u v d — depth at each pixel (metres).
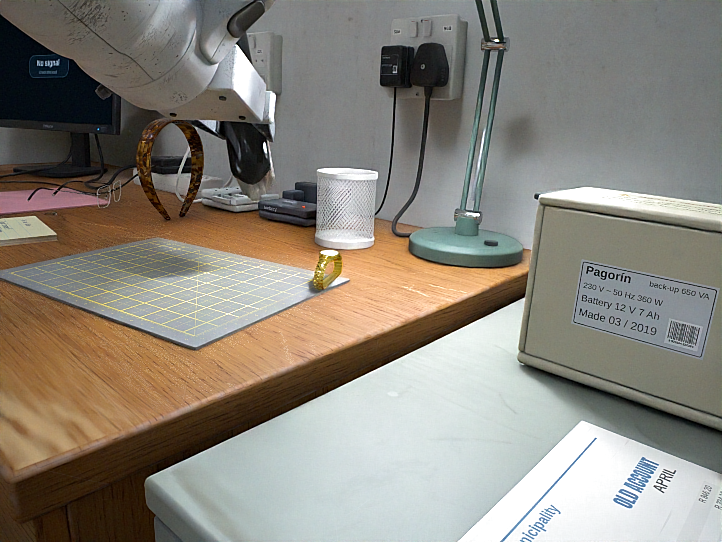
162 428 0.311
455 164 0.847
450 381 0.416
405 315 0.492
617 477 0.304
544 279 0.415
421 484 0.296
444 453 0.325
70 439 0.284
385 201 0.952
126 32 0.283
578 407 0.384
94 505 0.304
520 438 0.344
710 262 0.338
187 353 0.394
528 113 0.755
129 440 0.296
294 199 0.916
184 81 0.355
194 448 0.351
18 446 0.275
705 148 0.619
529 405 0.385
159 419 0.310
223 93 0.413
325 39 0.979
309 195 0.930
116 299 0.487
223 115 0.472
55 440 0.282
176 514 0.268
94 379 0.349
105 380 0.349
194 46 0.340
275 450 0.320
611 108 0.681
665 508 0.279
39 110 1.312
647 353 0.373
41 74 1.292
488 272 0.645
